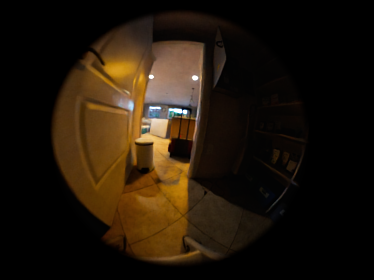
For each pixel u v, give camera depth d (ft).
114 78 0.907
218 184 2.513
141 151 2.621
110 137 1.284
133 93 2.204
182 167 3.703
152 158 3.030
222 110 2.371
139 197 1.593
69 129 0.264
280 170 0.885
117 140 1.630
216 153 2.720
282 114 1.146
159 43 1.781
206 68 1.995
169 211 1.365
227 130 2.508
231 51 1.585
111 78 0.823
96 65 0.334
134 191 1.746
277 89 0.969
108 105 1.041
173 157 4.732
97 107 0.740
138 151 2.628
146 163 2.796
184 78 6.915
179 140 4.491
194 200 1.797
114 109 1.322
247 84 1.800
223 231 0.692
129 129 2.482
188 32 1.383
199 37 1.516
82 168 0.439
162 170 3.214
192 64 4.400
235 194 1.743
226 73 1.721
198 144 2.624
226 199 1.711
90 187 0.489
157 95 13.572
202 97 2.329
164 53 3.273
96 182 0.676
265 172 1.853
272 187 1.176
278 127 1.329
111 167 1.285
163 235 0.696
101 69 0.471
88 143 0.621
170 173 3.088
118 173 1.555
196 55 3.281
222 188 2.263
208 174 2.892
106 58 0.417
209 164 2.835
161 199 1.722
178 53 3.276
